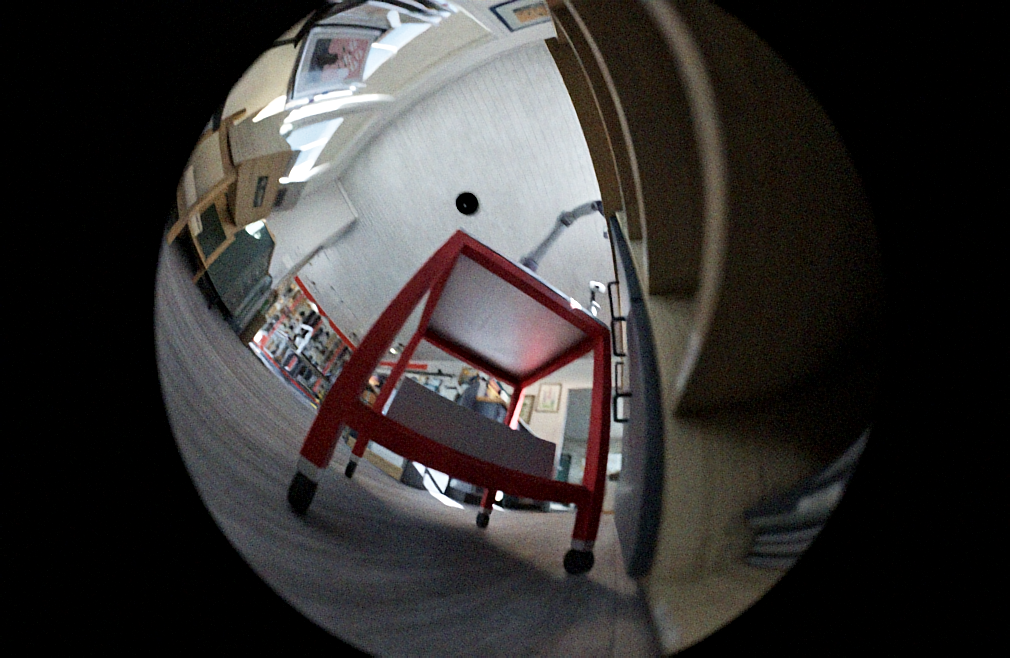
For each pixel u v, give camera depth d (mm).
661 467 139
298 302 4627
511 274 583
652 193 184
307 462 156
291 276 2509
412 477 1085
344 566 69
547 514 1853
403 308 366
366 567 92
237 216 410
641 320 263
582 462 6885
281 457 207
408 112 1704
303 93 222
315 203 2112
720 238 61
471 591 131
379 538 191
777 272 54
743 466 90
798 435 64
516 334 807
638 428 223
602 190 487
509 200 2431
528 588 167
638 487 155
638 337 247
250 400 291
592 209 803
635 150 159
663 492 123
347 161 2076
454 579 154
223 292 465
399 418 347
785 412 90
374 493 461
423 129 1882
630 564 84
